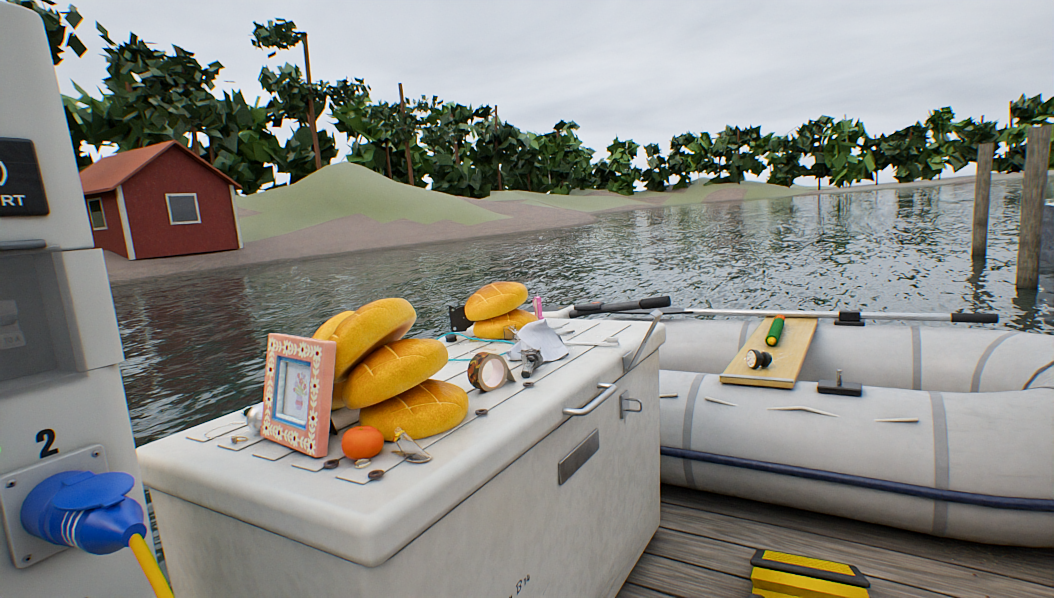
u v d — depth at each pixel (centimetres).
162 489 80.2
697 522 152.2
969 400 132.8
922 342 191.9
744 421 148.4
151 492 84.6
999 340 178.1
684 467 156.6
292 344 78.7
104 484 51.8
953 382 182.3
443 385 84.4
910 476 128.4
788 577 106.8
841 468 135.4
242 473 72.1
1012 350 171.7
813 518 149.6
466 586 73.9
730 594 123.9
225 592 78.6
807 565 110.2
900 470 129.3
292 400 80.4
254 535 71.4
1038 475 119.3
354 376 78.3
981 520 124.0
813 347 207.1
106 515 49.0
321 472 70.5
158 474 79.6
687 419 155.8
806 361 206.6
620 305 215.3
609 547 116.7
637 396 127.4
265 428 81.9
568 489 99.0
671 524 152.3
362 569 61.1
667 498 165.6
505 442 78.9
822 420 140.2
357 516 59.6
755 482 147.4
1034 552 131.8
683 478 159.6
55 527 50.7
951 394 137.4
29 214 53.6
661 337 137.1
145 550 48.2
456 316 145.8
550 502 93.3
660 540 145.5
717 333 227.6
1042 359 160.4
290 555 67.9
